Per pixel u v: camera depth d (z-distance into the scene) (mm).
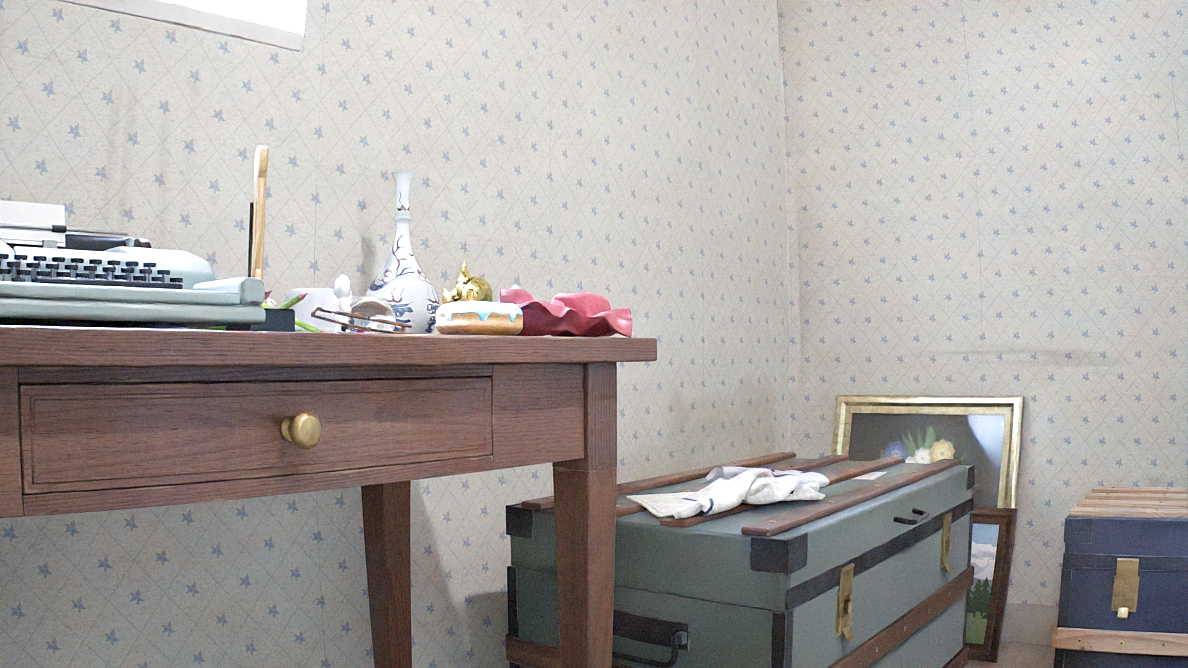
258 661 1265
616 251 1961
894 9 2363
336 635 1379
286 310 894
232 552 1248
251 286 818
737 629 1200
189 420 718
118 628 1095
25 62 1016
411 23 1538
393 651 1335
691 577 1247
